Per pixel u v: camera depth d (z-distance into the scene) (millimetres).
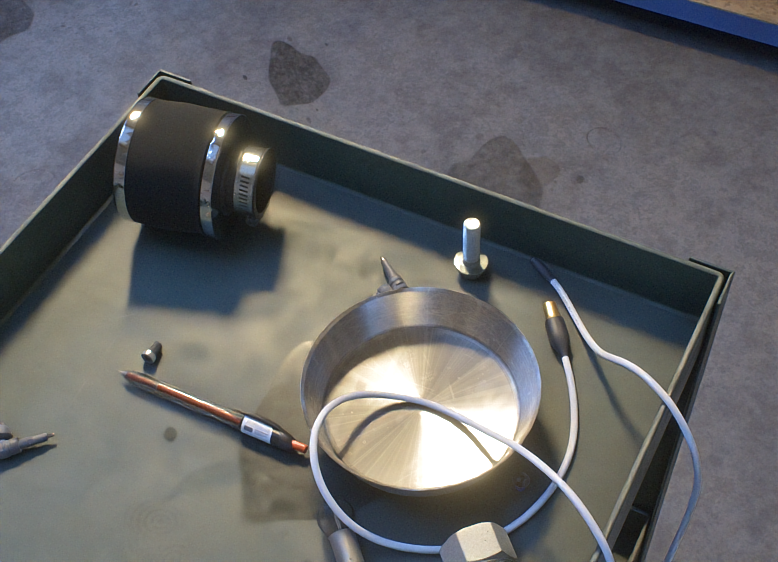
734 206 1900
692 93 2065
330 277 818
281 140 864
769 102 2042
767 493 1586
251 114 858
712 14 2033
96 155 840
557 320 771
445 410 727
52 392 770
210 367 777
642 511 1012
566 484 642
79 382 774
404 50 2170
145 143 784
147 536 703
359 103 2090
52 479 730
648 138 2003
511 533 693
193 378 772
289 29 2223
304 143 852
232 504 714
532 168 1973
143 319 804
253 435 734
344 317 748
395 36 2196
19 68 2191
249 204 801
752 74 2087
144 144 784
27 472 734
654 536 1555
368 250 832
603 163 1972
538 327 784
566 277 808
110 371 778
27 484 729
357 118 2066
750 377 1700
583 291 800
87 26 2257
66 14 2282
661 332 776
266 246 838
